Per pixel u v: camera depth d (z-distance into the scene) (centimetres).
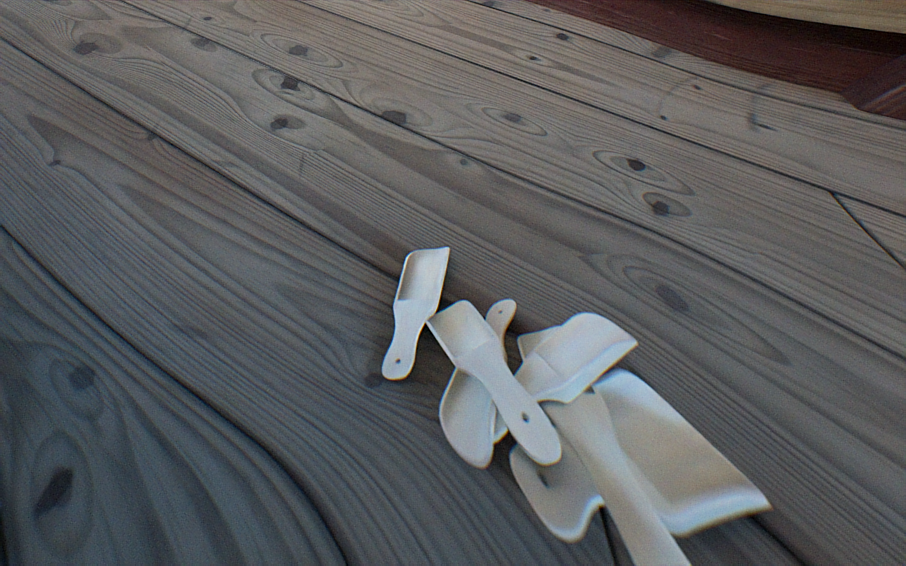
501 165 43.5
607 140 45.8
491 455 23.2
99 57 55.8
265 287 33.6
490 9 67.4
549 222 38.0
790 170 42.9
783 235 37.4
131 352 29.0
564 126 47.8
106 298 32.2
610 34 62.5
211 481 23.4
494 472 24.3
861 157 45.4
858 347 32.5
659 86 52.9
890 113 50.3
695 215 37.7
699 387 28.6
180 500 23.0
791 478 27.3
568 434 24.0
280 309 32.2
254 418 25.8
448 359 28.8
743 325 31.6
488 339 27.8
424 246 36.5
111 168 42.2
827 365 31.3
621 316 30.7
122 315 31.2
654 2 59.3
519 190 41.0
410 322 30.1
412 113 49.1
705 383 28.8
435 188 41.3
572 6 66.0
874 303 34.8
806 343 31.8
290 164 43.1
